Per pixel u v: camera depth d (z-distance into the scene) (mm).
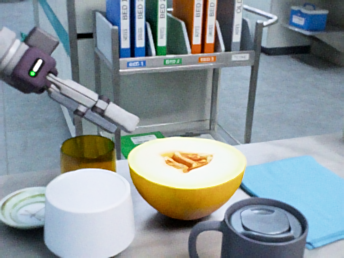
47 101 3382
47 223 540
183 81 2460
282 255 443
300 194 706
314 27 4207
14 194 655
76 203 525
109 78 2322
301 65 4437
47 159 2566
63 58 2531
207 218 652
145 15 1940
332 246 602
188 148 664
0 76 404
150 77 2390
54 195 539
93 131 2416
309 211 664
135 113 2449
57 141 2777
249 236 447
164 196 578
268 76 4084
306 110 3353
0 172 2422
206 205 586
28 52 396
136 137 2302
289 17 4611
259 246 439
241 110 3319
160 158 633
